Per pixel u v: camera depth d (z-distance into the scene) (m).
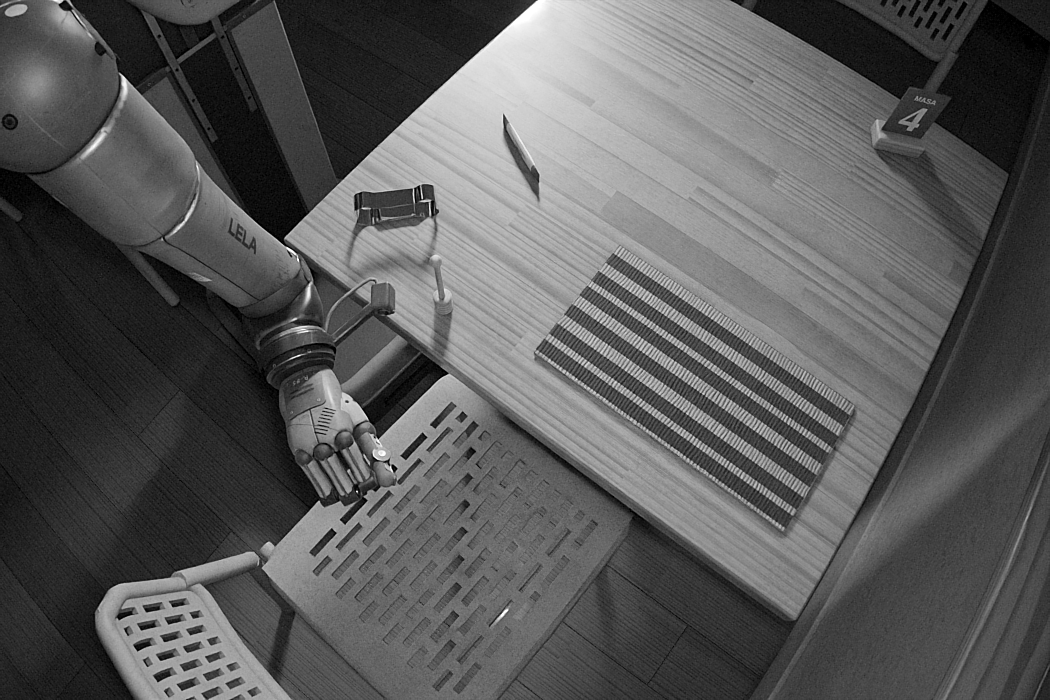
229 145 0.988
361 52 1.897
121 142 0.335
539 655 1.305
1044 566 0.735
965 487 1.026
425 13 1.956
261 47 0.907
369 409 1.362
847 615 1.146
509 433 1.021
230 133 0.974
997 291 1.406
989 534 0.862
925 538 1.053
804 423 0.706
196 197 0.399
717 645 1.308
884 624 0.993
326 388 0.537
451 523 1.405
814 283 0.774
